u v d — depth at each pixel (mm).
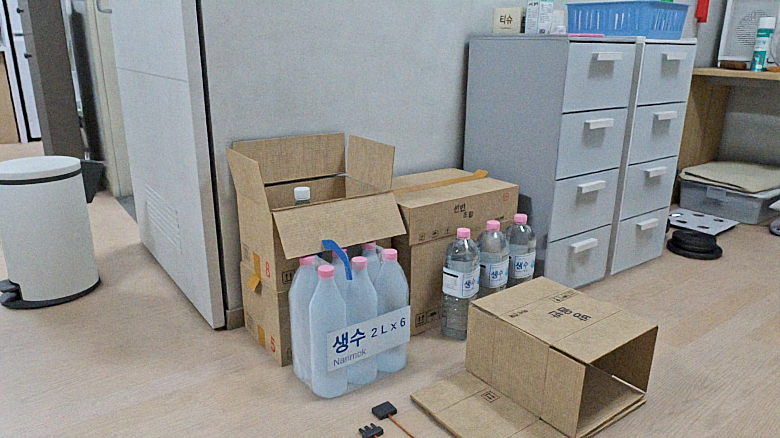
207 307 1584
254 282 1439
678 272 2033
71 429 1175
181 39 1344
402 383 1356
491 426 1181
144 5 1574
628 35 1827
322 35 1535
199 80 1373
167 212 1781
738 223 2603
